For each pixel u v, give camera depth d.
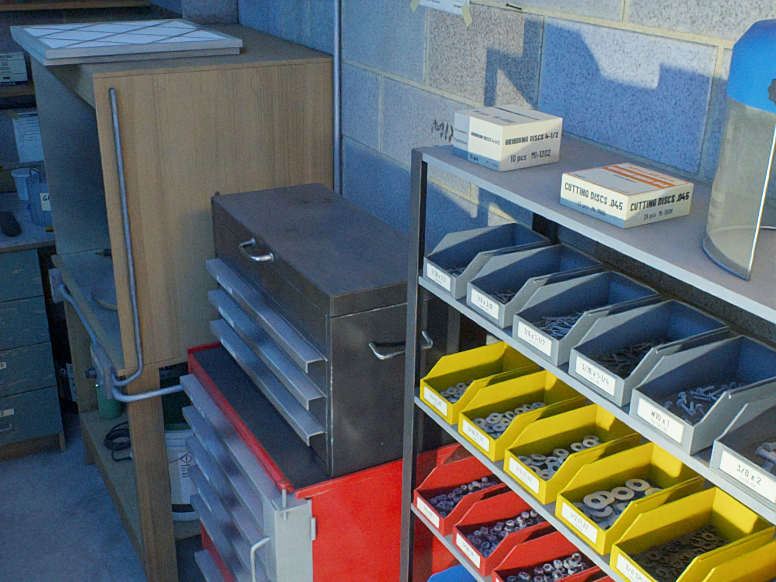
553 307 1.384
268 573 1.833
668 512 1.272
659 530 1.277
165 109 2.214
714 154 1.350
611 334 1.278
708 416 1.070
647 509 1.291
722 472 1.037
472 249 1.602
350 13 2.280
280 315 1.878
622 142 1.514
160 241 2.330
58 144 3.027
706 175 1.370
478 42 1.822
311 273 1.721
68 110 3.004
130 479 3.004
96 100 2.128
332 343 1.666
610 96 1.519
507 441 1.487
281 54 2.409
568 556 1.623
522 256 1.495
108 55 2.246
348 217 2.030
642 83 1.451
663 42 1.397
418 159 1.507
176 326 2.438
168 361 2.464
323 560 1.829
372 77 2.238
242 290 2.002
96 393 3.386
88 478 3.399
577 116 1.601
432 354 1.794
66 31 2.479
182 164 2.285
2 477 3.395
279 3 2.657
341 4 2.313
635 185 1.190
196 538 3.092
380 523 1.869
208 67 2.229
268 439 1.923
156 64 2.228
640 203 1.160
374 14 2.174
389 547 1.907
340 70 2.387
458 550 1.650
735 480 1.022
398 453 1.844
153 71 2.168
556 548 1.599
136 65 2.210
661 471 1.410
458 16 1.868
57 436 3.567
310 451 1.862
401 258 1.802
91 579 2.897
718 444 1.037
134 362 2.416
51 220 3.278
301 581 1.818
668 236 1.138
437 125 2.012
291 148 2.415
